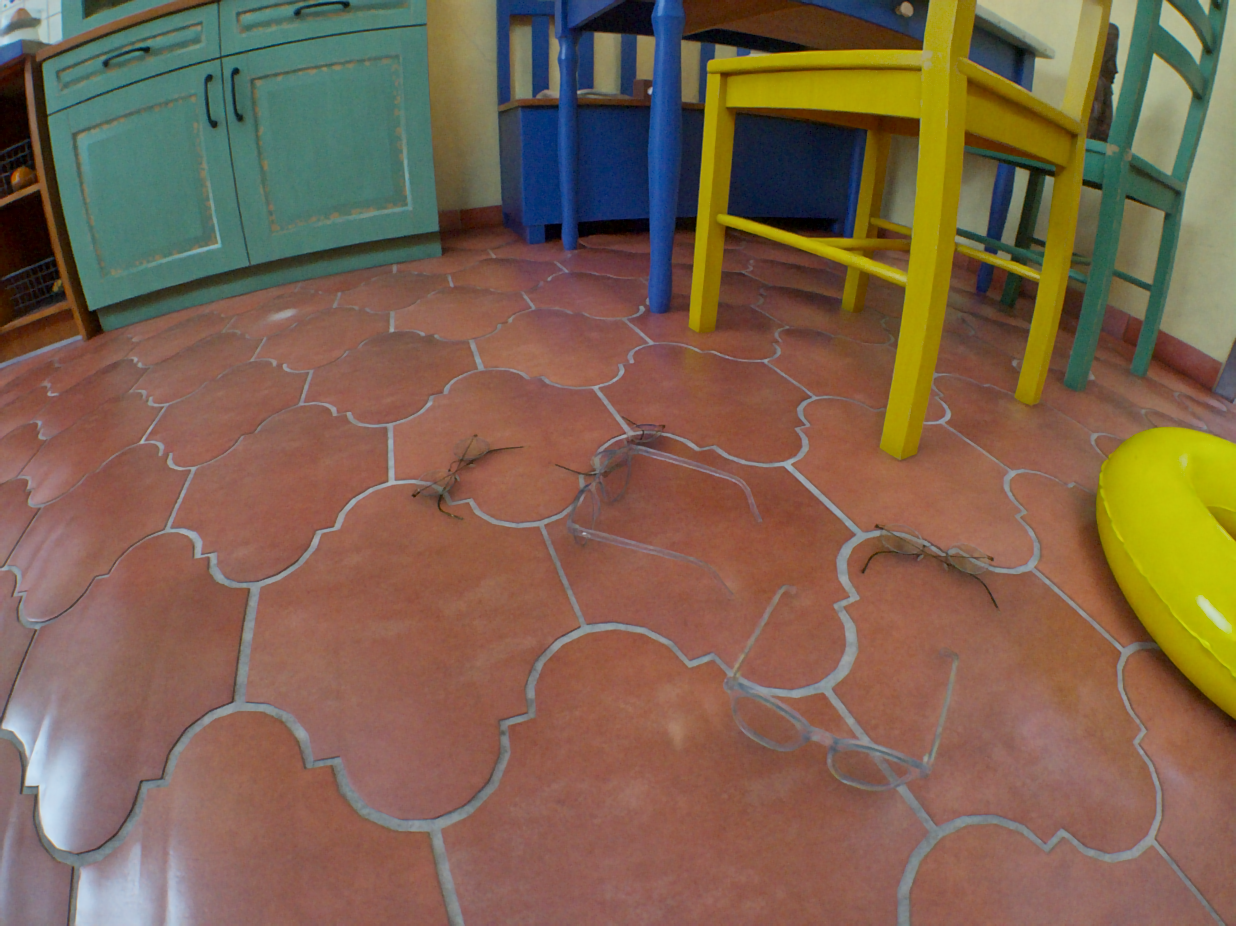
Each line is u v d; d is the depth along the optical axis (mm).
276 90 997
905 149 1697
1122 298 1111
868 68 477
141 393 745
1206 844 186
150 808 225
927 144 447
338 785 278
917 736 314
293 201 1169
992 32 905
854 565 459
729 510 524
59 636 317
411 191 1290
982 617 399
